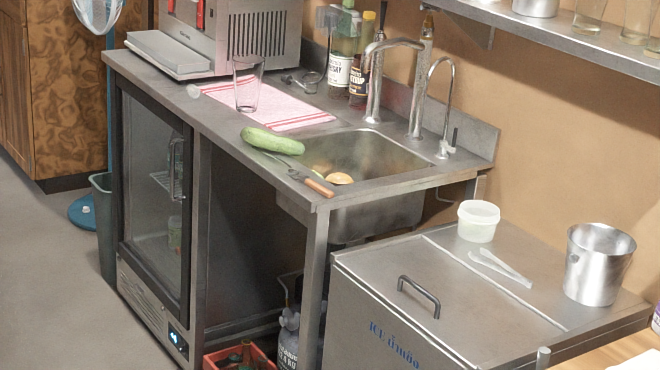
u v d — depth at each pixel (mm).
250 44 2684
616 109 1922
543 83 2080
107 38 3517
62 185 3984
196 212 2508
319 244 2016
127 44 2861
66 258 3464
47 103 3794
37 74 3721
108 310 3156
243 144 2224
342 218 2094
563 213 2097
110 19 3318
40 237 3600
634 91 1876
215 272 2679
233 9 2605
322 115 2449
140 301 3038
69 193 3989
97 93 3906
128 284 3107
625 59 1643
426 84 2083
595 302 1866
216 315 2747
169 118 2552
